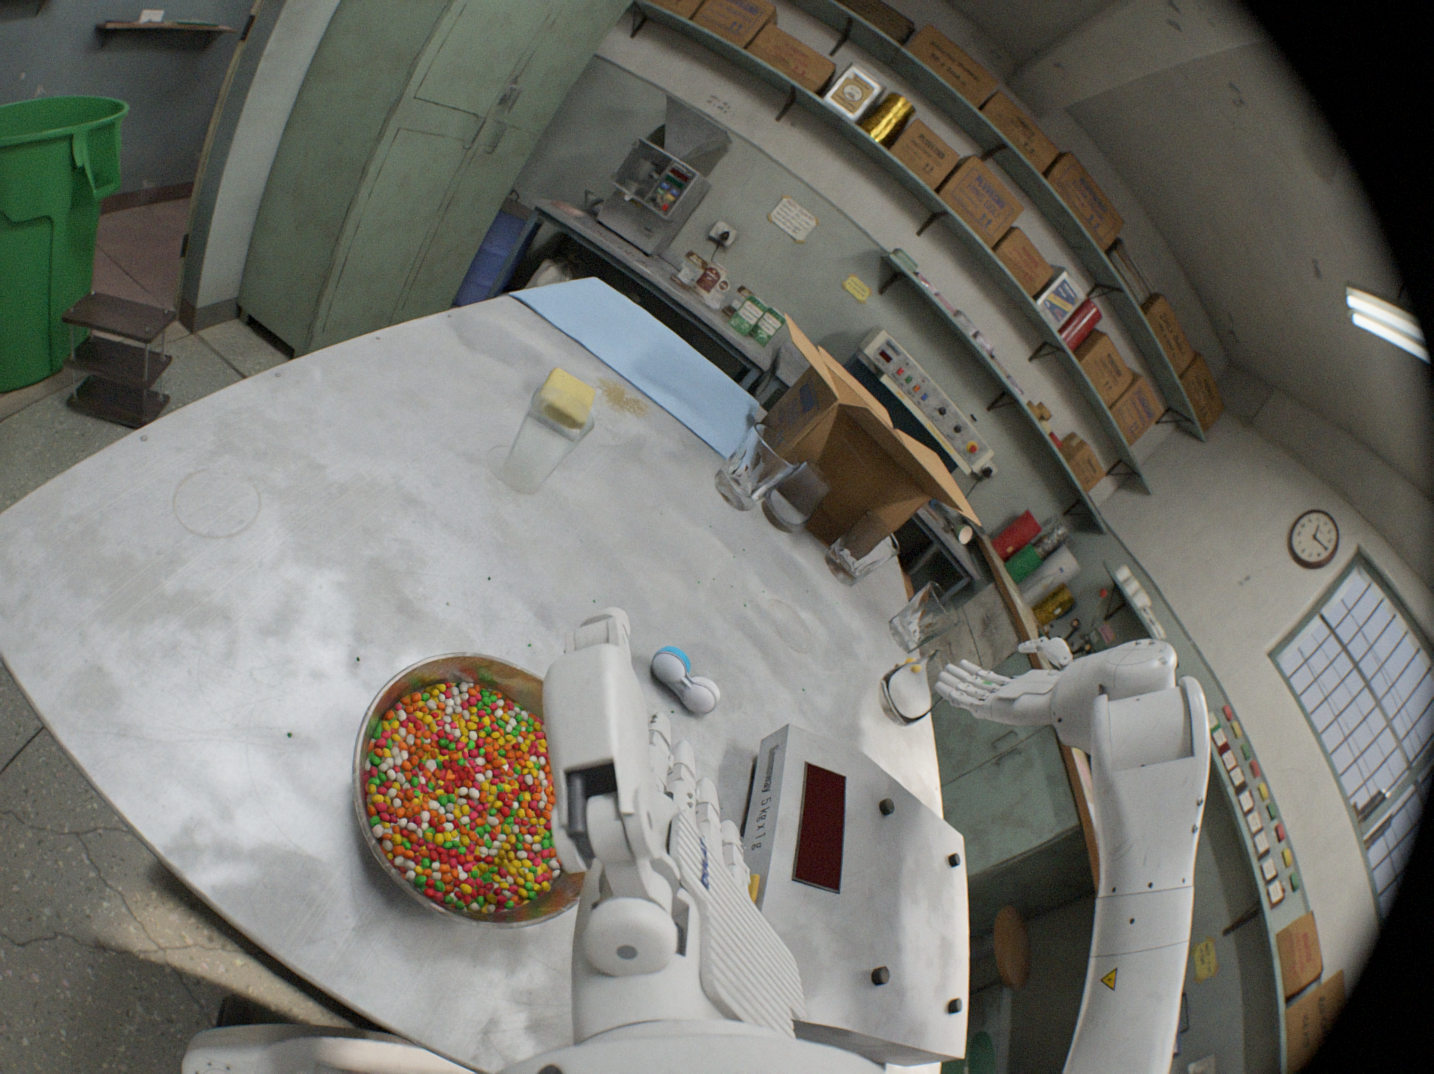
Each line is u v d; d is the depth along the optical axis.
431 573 0.369
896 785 0.398
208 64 1.297
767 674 0.513
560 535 0.471
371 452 0.407
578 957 0.095
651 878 0.097
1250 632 0.916
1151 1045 0.093
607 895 0.094
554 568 0.441
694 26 1.489
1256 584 0.940
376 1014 0.184
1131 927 0.157
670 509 0.603
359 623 0.314
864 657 0.662
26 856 0.484
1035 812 1.196
